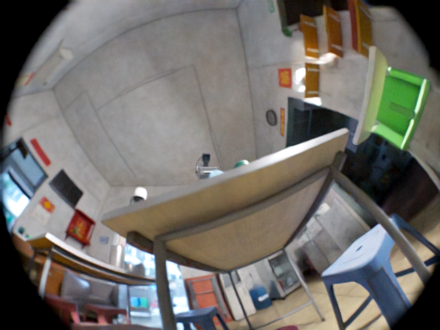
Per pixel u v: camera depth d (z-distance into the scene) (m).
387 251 0.101
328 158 0.242
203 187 0.169
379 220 0.109
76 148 1.518
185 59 1.712
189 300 1.089
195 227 0.187
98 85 1.276
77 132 1.482
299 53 0.947
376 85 0.202
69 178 1.162
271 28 1.018
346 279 0.155
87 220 1.391
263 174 0.190
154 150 2.569
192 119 2.487
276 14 0.784
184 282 1.417
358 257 0.174
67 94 0.945
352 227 0.895
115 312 0.261
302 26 0.556
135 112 1.947
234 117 2.761
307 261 1.586
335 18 0.315
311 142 0.206
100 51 0.907
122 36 0.951
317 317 0.331
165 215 0.176
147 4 0.564
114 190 2.511
